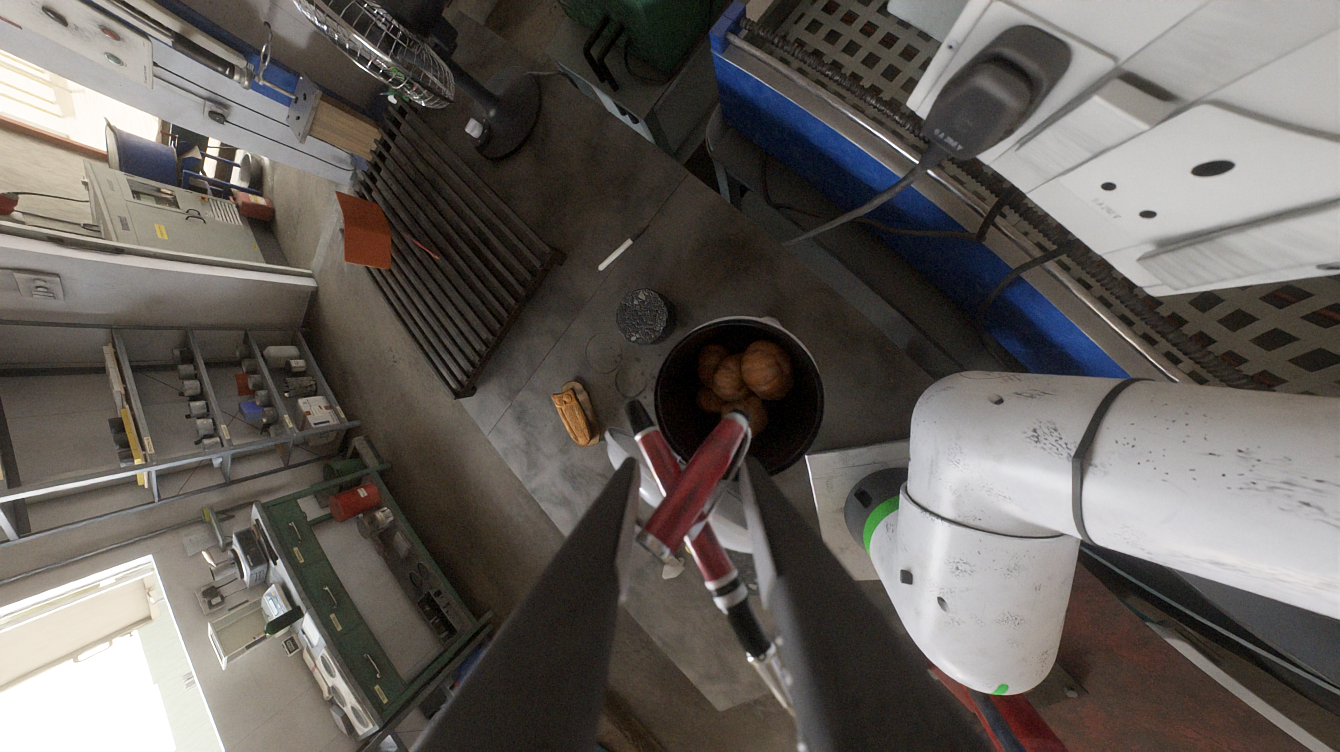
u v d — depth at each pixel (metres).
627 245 0.577
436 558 2.232
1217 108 0.076
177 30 1.025
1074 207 0.124
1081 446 0.166
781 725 1.378
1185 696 0.459
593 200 0.602
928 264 0.523
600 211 0.599
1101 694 0.498
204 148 2.756
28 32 1.015
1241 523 0.120
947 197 0.392
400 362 2.131
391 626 1.987
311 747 1.330
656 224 0.561
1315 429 0.115
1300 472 0.112
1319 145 0.072
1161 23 0.073
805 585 0.063
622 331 0.538
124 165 2.085
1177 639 0.628
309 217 2.500
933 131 0.130
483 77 0.674
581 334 0.641
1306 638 0.424
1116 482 0.152
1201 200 0.090
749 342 0.447
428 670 1.574
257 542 1.557
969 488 0.237
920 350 0.886
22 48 1.025
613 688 1.737
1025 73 0.093
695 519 0.097
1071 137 0.101
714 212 0.523
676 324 0.567
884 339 0.452
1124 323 0.315
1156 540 0.142
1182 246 0.098
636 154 0.561
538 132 0.632
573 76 1.005
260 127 1.563
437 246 0.704
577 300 0.637
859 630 0.053
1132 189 0.101
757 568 0.082
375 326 2.211
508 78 0.619
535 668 0.052
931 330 0.581
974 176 0.360
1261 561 0.119
